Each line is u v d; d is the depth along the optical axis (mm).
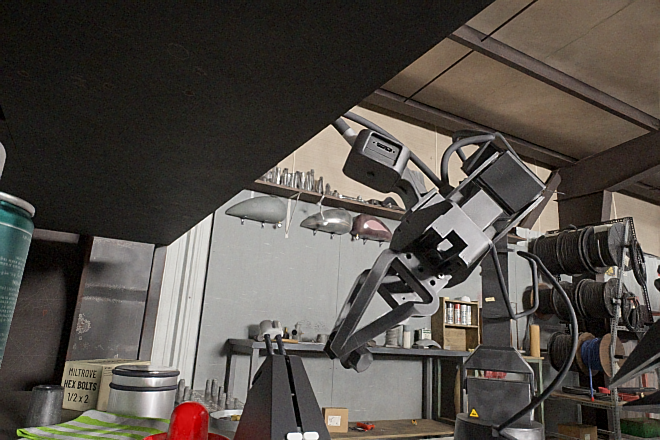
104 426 571
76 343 1094
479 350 696
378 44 261
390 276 374
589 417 5516
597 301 4615
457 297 4904
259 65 289
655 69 4554
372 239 4467
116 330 1141
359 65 283
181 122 379
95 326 1120
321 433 391
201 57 285
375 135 367
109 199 641
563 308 4935
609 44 4234
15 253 178
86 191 608
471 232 290
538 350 4523
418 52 266
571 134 5840
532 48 4334
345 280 4270
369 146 362
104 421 586
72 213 745
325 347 340
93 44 278
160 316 3485
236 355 3578
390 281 373
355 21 243
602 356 4320
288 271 4007
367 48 265
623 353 4489
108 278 1154
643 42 4198
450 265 300
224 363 3595
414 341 4522
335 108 339
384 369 4294
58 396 585
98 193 614
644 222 7420
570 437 4563
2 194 172
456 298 4894
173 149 440
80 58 294
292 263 4040
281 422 384
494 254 589
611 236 4769
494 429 618
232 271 3765
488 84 4848
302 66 287
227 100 337
